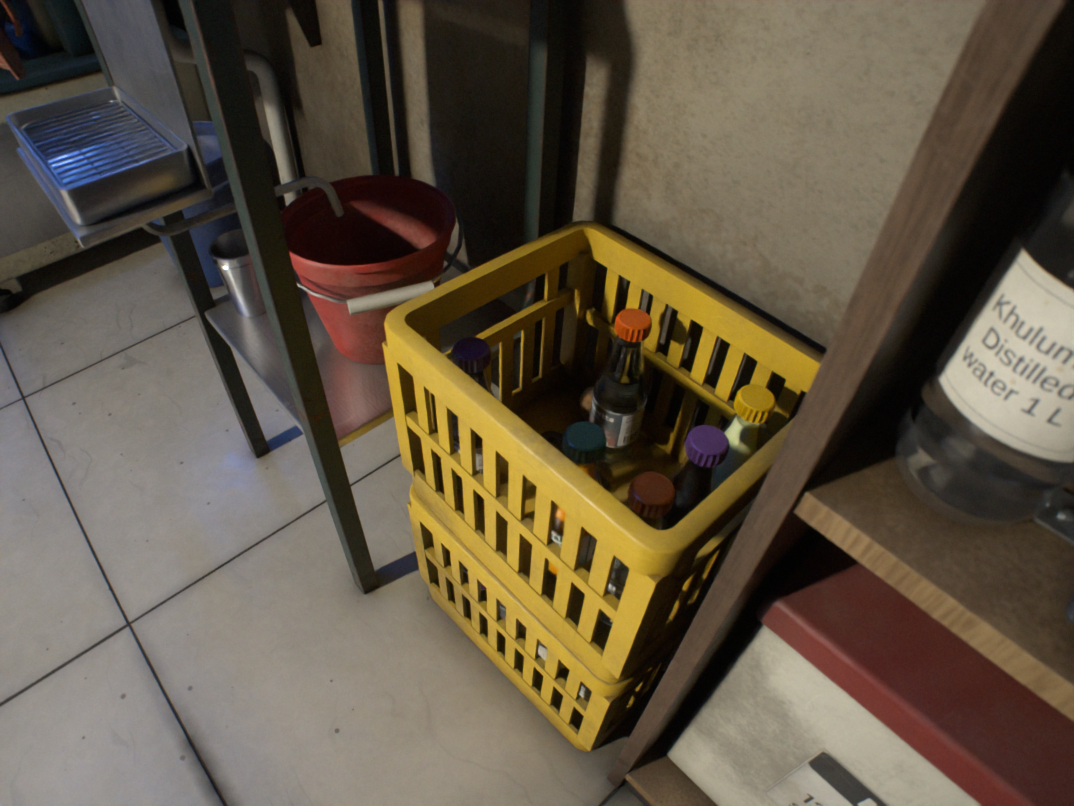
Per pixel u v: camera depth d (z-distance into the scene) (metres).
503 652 0.870
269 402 1.187
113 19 0.497
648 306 0.731
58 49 1.231
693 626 0.444
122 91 0.581
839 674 0.411
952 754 0.366
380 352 0.781
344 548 0.865
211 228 1.304
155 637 0.877
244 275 0.807
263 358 0.808
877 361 0.255
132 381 1.217
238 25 1.163
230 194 1.294
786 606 0.426
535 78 0.617
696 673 0.512
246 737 0.793
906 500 0.310
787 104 0.492
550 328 0.765
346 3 0.868
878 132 0.451
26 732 0.781
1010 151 0.212
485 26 0.695
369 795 0.754
